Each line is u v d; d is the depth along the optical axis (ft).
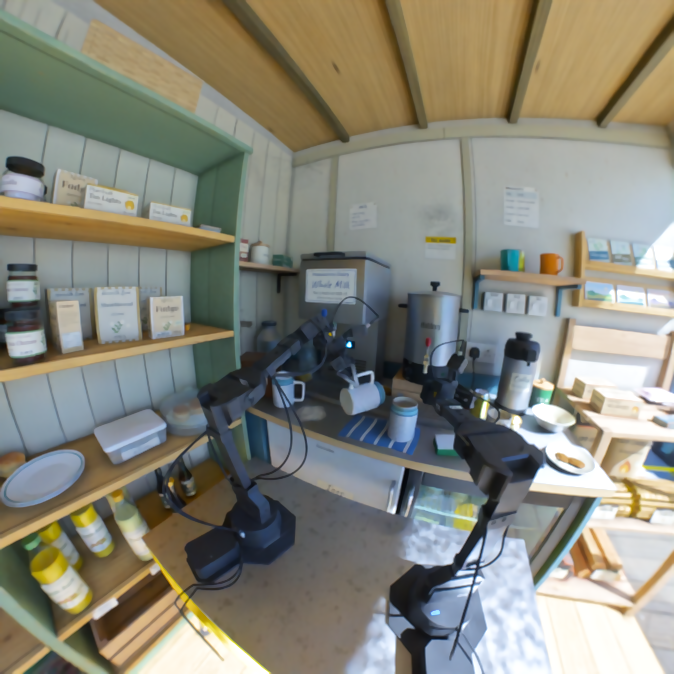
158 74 1.117
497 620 0.758
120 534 1.469
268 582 1.094
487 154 2.774
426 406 2.706
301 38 1.708
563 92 1.720
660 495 1.198
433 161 3.162
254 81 2.327
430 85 2.301
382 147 3.484
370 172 3.646
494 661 0.550
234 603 0.900
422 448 1.977
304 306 3.059
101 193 1.086
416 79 2.133
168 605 1.330
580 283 1.987
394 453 1.920
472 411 2.409
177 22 1.250
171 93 1.271
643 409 1.635
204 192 2.493
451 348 2.690
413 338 2.807
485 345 3.089
